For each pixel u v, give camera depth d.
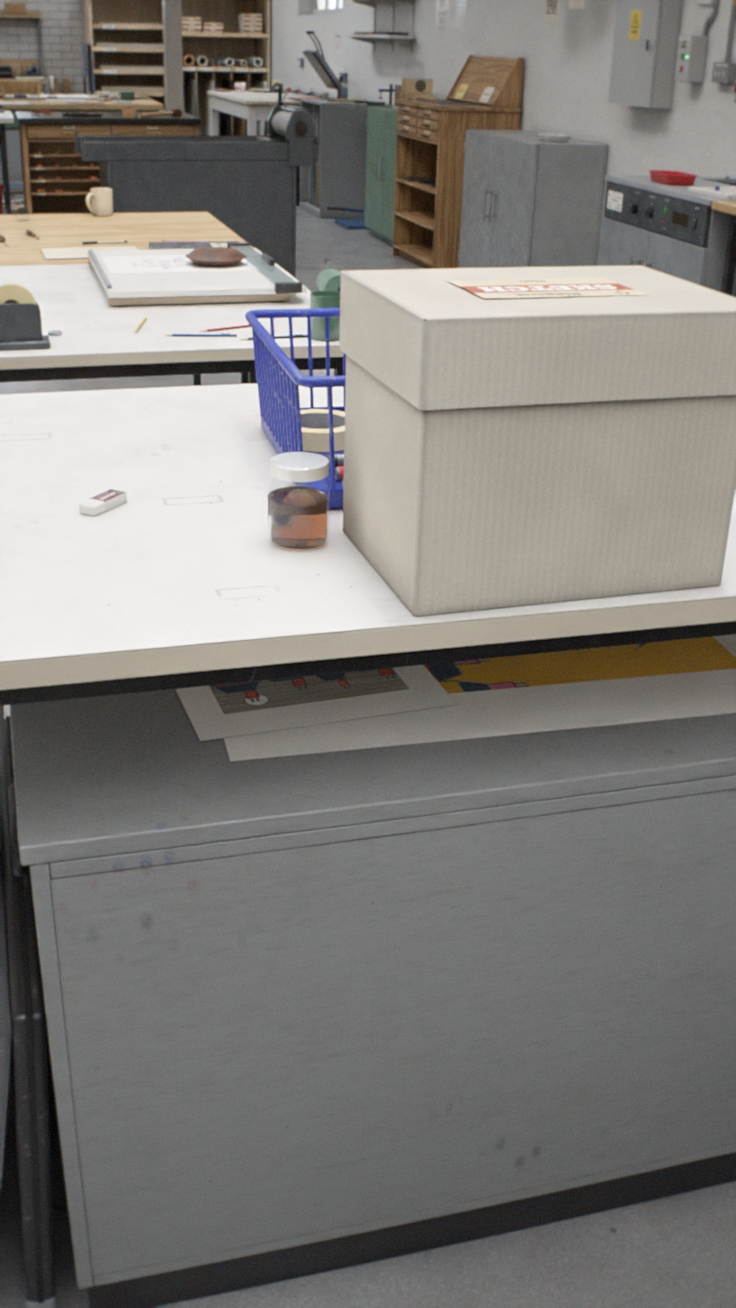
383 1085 1.455
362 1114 1.466
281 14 13.783
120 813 1.258
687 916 1.472
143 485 1.466
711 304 1.139
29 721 1.418
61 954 1.263
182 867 1.258
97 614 1.142
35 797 1.279
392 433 1.155
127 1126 1.379
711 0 5.743
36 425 1.675
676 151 6.205
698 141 6.003
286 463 1.270
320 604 1.176
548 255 7.038
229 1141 1.428
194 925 1.291
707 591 1.232
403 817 1.304
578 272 1.272
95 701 1.464
